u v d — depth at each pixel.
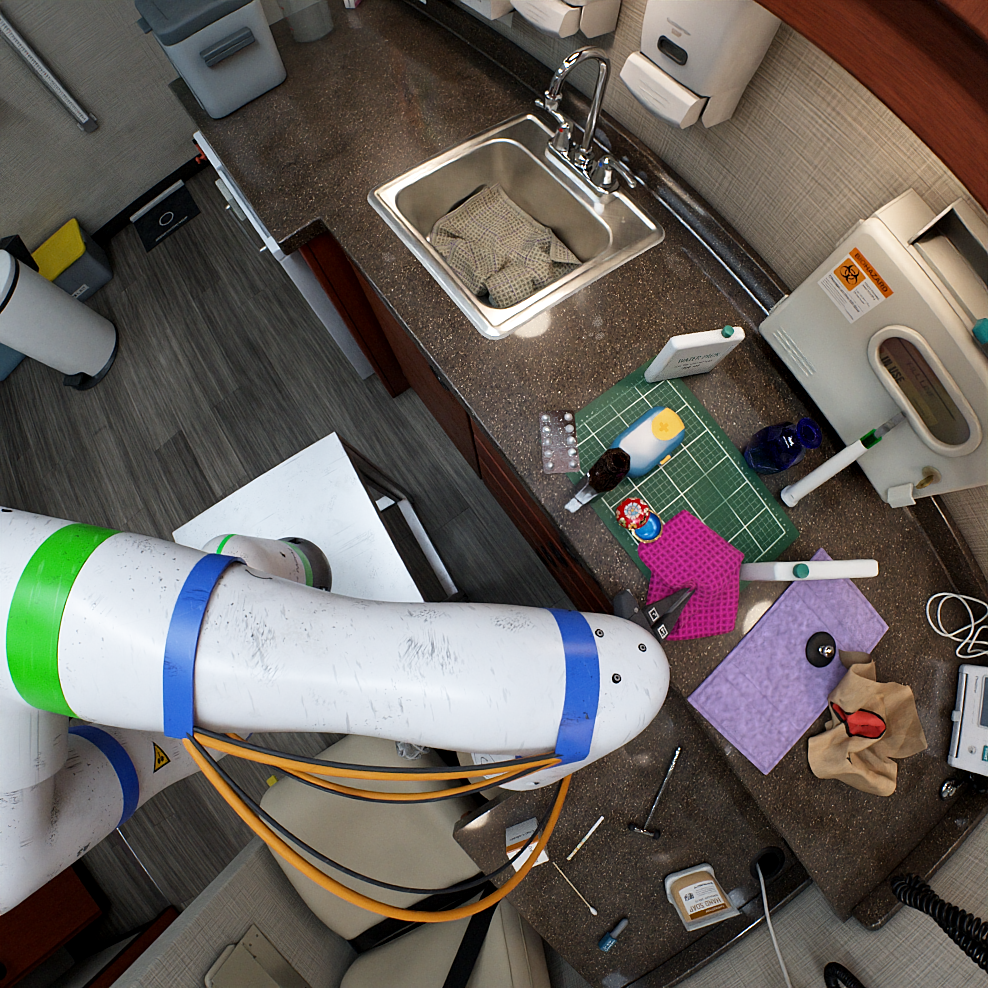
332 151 0.759
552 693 0.267
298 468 0.841
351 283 0.977
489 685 0.260
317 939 0.933
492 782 0.295
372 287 0.734
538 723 0.265
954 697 0.611
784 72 0.414
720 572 0.606
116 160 1.488
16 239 1.158
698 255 0.721
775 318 0.582
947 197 0.357
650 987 0.667
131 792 0.319
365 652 0.253
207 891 0.850
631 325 0.701
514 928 0.782
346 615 0.266
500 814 0.762
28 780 0.201
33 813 0.208
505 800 0.766
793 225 0.567
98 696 0.198
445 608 0.294
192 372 1.660
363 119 0.771
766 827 0.749
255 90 0.770
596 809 0.761
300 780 0.324
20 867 0.189
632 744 0.778
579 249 0.824
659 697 0.290
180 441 1.620
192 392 1.648
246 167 0.759
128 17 1.045
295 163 0.756
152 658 0.206
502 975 0.674
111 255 1.758
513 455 0.672
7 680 0.184
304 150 0.761
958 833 0.530
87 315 1.502
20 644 0.183
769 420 0.679
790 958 0.568
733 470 0.665
